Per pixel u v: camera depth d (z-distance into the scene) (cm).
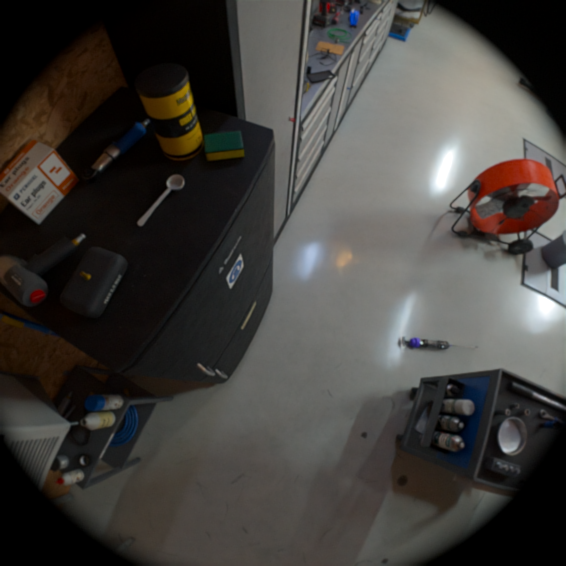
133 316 57.3
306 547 146.5
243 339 154.2
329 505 156.0
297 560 143.3
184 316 65.3
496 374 105.9
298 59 110.2
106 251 57.8
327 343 192.7
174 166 72.3
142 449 164.2
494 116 295.5
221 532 148.5
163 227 65.4
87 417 100.9
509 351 193.1
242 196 69.2
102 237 64.0
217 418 173.2
